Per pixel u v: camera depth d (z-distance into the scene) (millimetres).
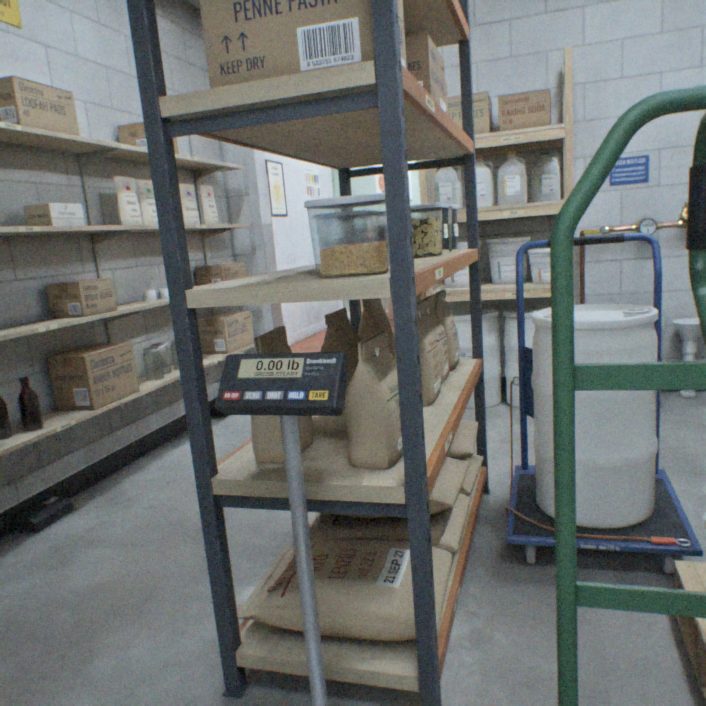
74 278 2860
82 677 1596
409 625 1390
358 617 1418
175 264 1276
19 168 2571
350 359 1866
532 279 3723
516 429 3235
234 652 1461
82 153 2883
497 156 3685
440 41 2145
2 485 2463
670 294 3580
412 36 1564
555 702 1382
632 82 3403
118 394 2807
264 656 1437
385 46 1065
